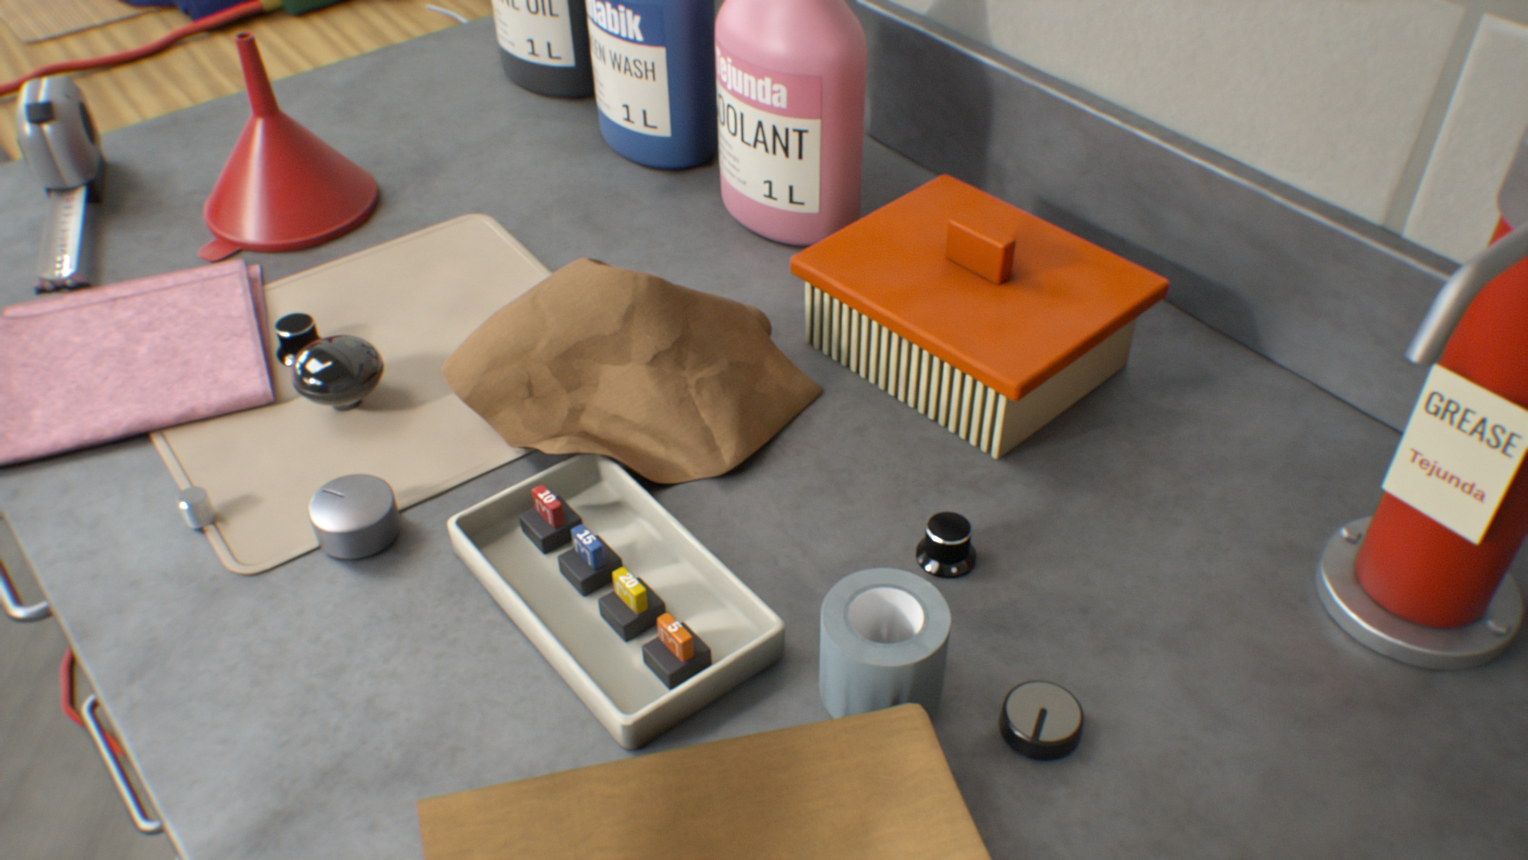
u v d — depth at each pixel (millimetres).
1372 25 653
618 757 567
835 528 670
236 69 1294
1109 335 701
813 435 723
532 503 675
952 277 727
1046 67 835
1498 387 516
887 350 733
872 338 736
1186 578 641
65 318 799
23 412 732
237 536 668
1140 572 644
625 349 684
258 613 631
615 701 585
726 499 686
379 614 630
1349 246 693
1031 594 634
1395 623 603
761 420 714
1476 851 529
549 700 591
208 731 580
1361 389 725
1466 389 526
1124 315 702
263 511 681
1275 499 681
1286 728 574
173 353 769
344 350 721
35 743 1661
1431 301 669
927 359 709
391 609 632
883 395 749
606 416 712
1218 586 637
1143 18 760
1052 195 849
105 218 901
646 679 594
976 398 694
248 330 785
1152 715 580
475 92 1035
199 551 663
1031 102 829
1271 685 592
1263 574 642
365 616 629
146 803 1593
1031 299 711
